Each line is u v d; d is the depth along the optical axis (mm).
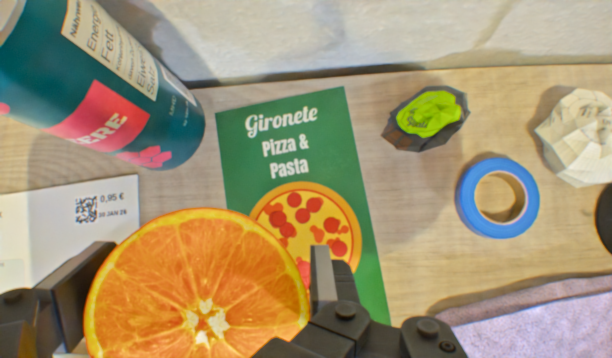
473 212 219
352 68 276
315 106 261
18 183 287
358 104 258
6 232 278
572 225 223
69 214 272
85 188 274
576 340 199
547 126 213
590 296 198
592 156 192
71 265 108
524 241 226
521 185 219
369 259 238
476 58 261
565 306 201
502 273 225
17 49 112
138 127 188
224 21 211
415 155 246
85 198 272
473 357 190
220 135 267
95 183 273
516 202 229
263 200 254
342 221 244
